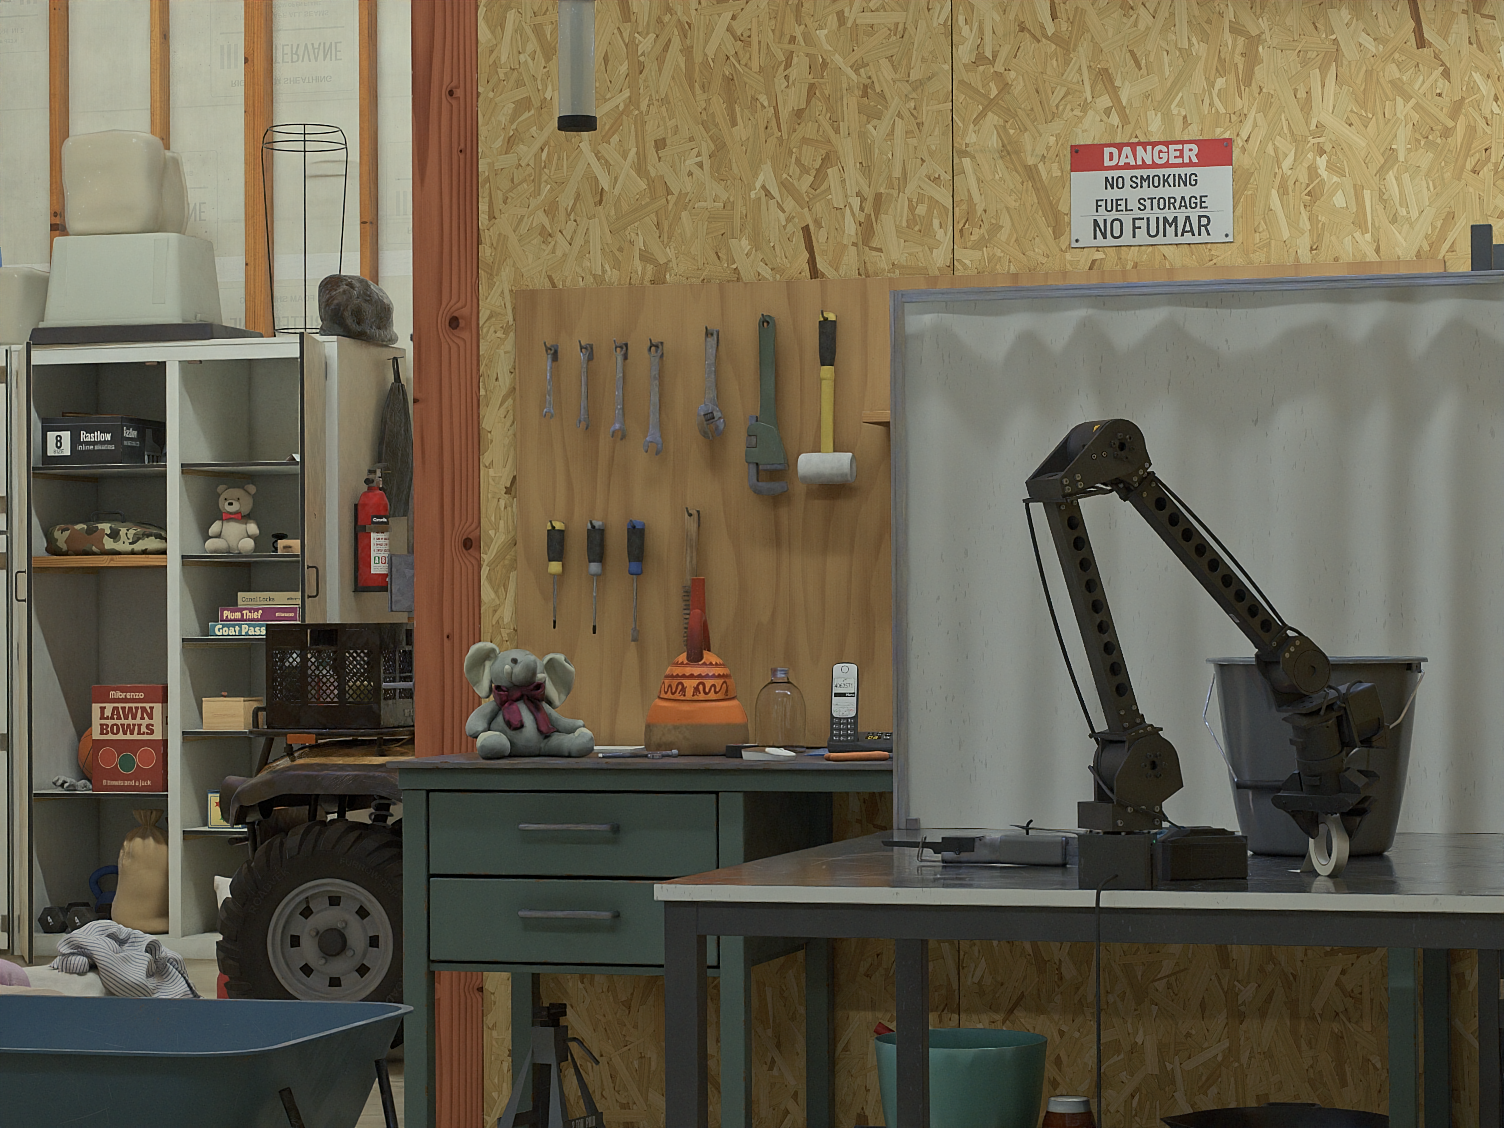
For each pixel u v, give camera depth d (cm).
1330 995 666.8
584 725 663.8
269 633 991.0
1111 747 458.3
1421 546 568.7
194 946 1265.9
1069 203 681.9
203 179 1350.3
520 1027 701.9
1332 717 467.7
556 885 642.0
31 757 1227.4
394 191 1329.6
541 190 710.3
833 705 645.2
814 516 692.2
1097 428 453.6
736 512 696.5
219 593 1304.3
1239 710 513.3
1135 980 676.6
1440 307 567.7
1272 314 575.2
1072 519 455.8
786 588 693.6
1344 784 468.4
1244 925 448.0
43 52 1368.7
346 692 984.8
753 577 695.4
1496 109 660.7
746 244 698.8
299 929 961.7
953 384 588.7
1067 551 453.3
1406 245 664.8
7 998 522.0
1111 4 680.2
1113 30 680.0
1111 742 459.4
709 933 466.9
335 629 1035.8
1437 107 663.6
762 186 698.1
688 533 695.3
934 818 589.0
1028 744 584.0
